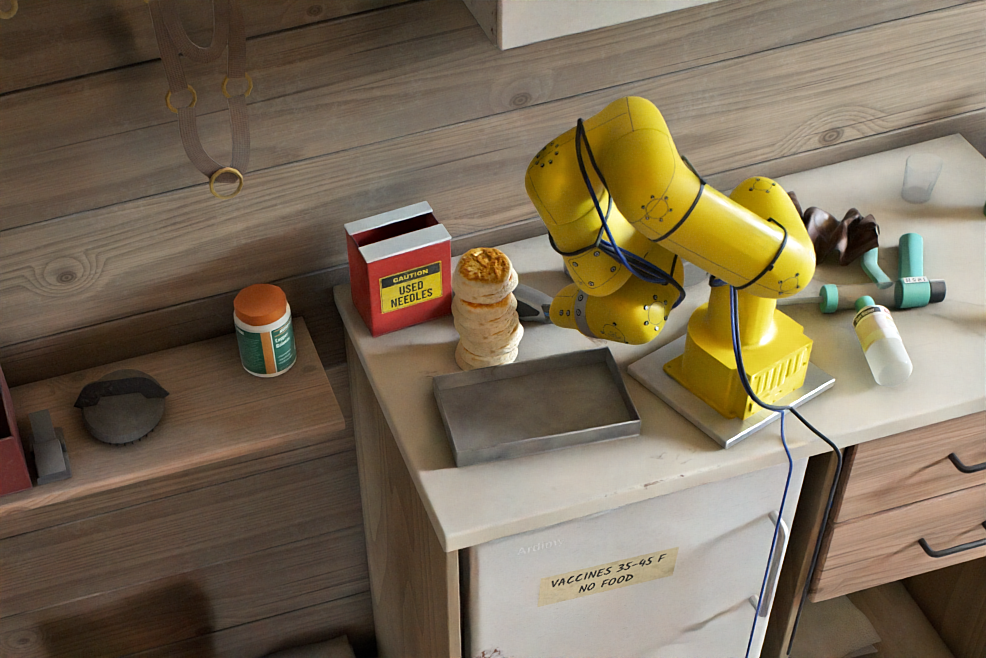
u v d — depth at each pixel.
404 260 1.878
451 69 1.836
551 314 1.814
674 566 1.930
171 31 1.613
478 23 1.797
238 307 1.924
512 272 1.813
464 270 1.794
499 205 2.020
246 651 2.634
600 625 1.991
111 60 1.710
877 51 1.989
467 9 1.778
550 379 1.871
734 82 1.966
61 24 1.661
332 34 1.757
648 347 1.896
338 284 2.051
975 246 1.963
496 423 1.828
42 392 2.019
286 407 1.949
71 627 2.460
